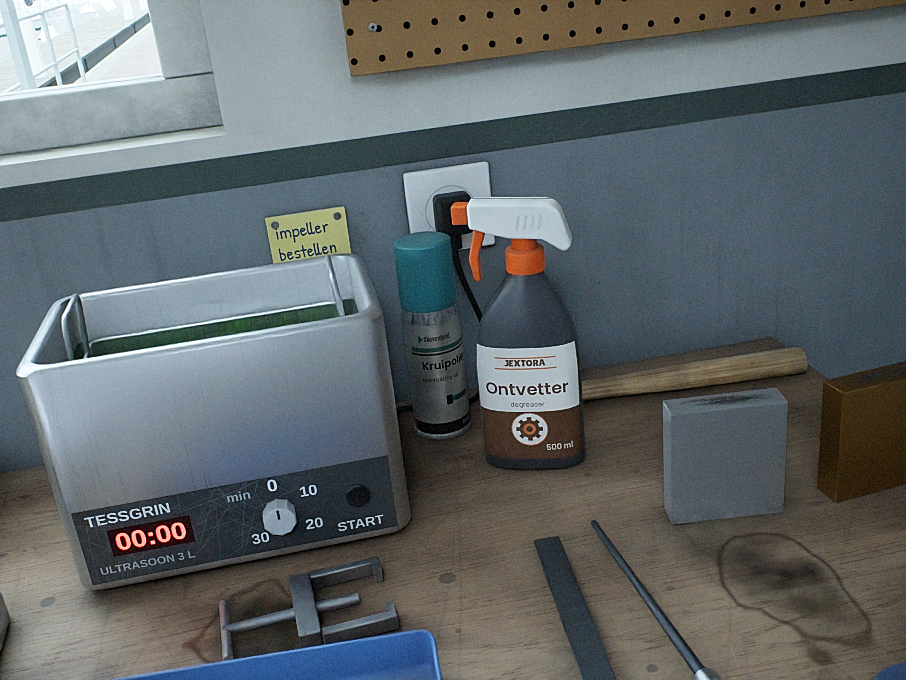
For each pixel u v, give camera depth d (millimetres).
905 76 990
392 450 754
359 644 630
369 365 721
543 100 930
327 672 636
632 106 947
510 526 790
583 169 963
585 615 662
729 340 1069
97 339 815
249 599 737
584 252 997
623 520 782
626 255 1007
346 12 843
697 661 608
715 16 906
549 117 936
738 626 656
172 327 824
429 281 871
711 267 1031
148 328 835
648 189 984
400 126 913
